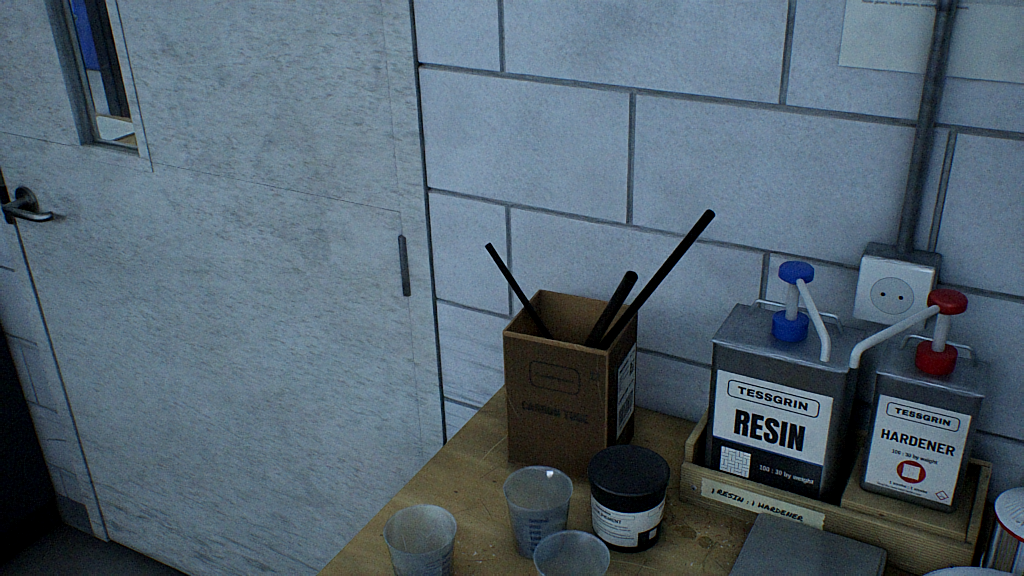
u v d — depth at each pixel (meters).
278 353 1.906
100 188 1.960
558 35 1.318
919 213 1.183
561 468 1.365
